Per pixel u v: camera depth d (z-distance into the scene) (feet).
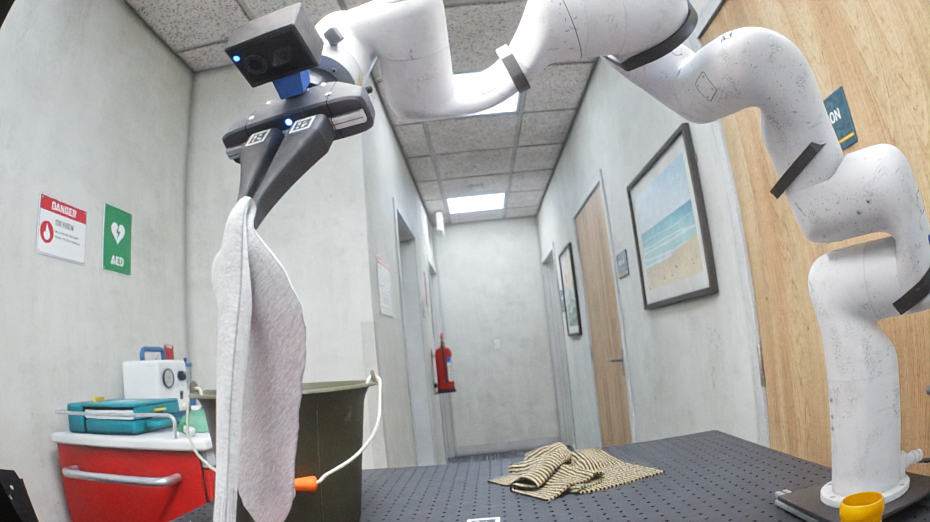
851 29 2.797
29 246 4.181
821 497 1.842
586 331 12.797
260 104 7.887
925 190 2.390
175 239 7.263
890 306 1.677
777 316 4.290
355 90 1.355
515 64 1.788
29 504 3.085
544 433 19.236
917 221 1.529
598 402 12.293
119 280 5.777
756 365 4.645
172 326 6.933
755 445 3.374
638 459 3.606
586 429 14.065
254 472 1.127
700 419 6.181
